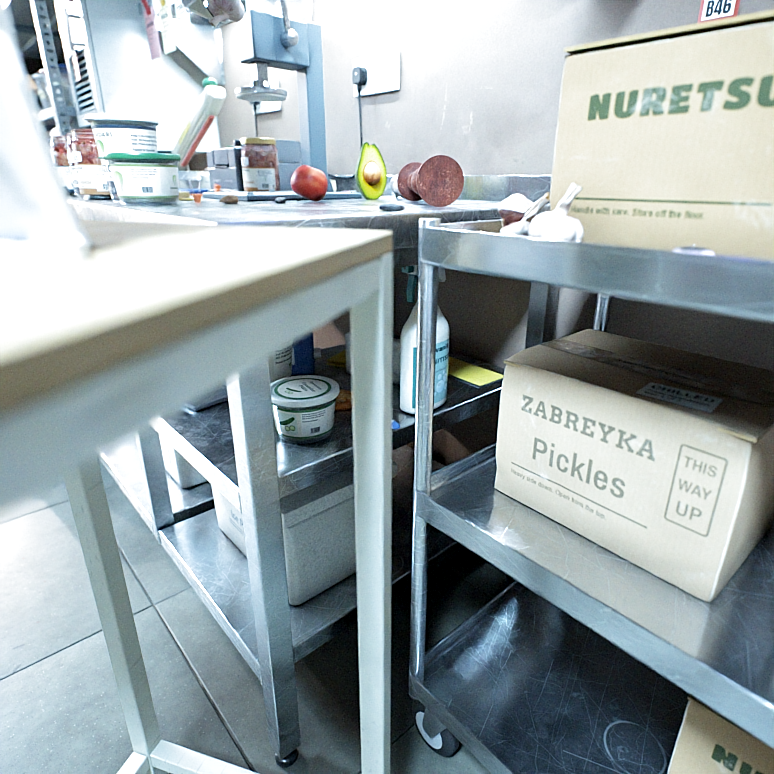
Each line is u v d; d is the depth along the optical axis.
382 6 1.227
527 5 0.967
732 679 0.444
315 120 1.134
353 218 0.639
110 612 0.662
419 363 0.646
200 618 1.164
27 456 0.138
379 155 1.088
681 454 0.536
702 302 0.390
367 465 0.469
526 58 0.993
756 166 0.451
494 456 0.841
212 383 0.212
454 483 0.769
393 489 1.288
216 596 0.956
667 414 0.538
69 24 1.611
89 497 0.604
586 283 0.455
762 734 0.432
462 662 0.885
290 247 0.315
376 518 0.486
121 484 1.329
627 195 0.534
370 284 0.383
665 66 0.482
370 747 0.604
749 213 0.463
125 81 1.728
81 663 1.055
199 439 0.842
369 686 0.569
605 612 0.522
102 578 0.642
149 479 1.096
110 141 0.908
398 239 0.696
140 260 0.263
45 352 0.138
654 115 0.498
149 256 0.276
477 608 1.194
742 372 0.639
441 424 0.954
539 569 0.575
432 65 1.160
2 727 0.932
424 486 0.706
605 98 0.527
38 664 1.052
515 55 1.008
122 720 0.945
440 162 0.808
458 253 0.555
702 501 0.531
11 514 1.519
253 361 0.240
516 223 0.633
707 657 0.490
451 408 0.962
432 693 0.807
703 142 0.474
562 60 0.943
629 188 0.530
